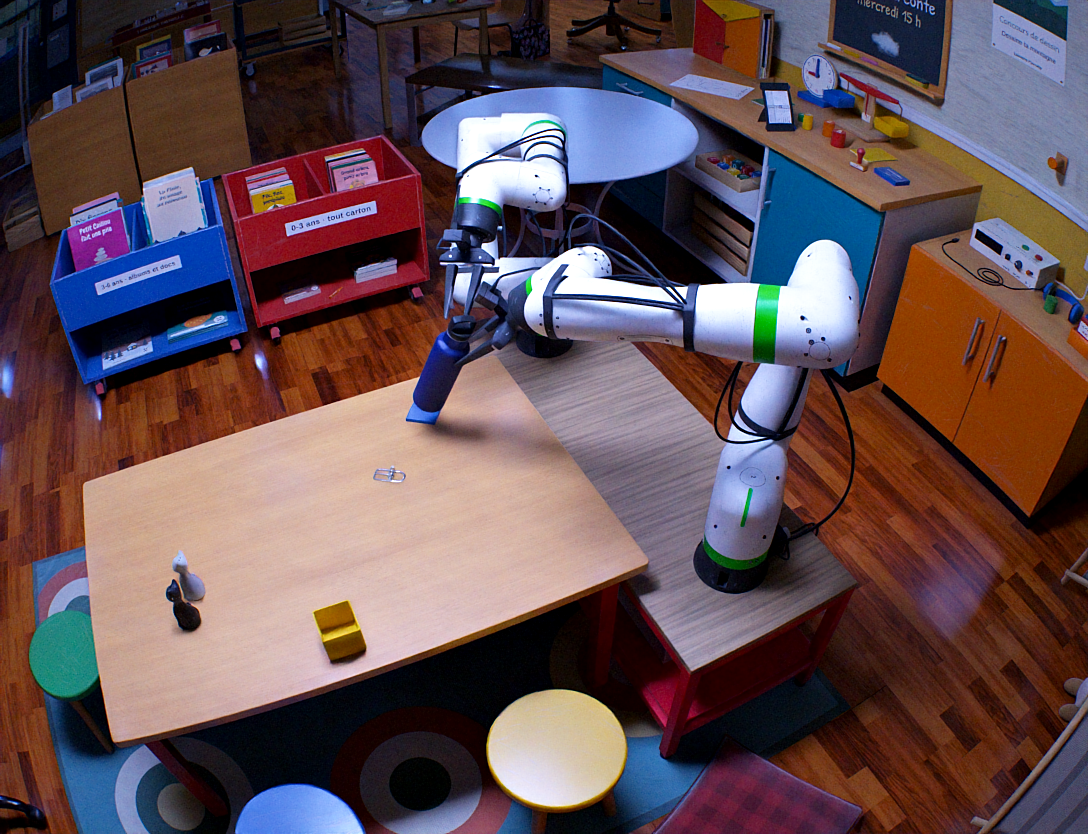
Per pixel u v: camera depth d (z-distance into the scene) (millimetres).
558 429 1887
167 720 1180
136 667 1260
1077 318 1895
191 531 1533
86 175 3776
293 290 2951
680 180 3221
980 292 2027
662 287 1199
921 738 1613
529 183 1640
